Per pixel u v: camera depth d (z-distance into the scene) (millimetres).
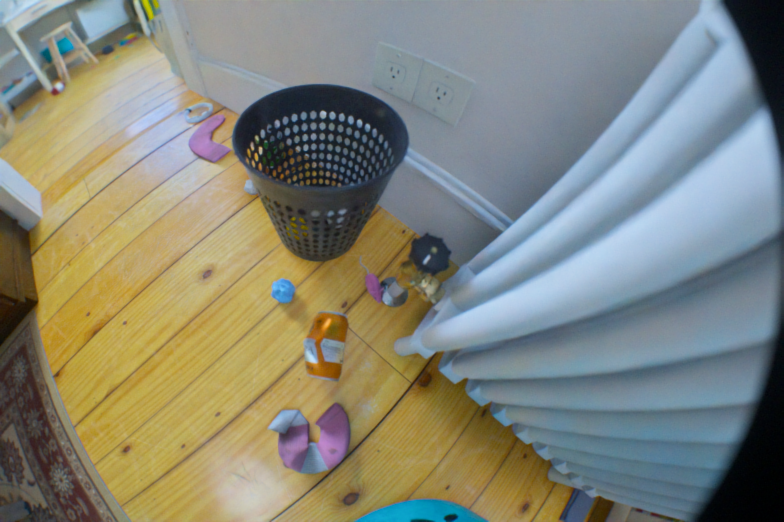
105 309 479
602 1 85
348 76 416
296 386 414
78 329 452
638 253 60
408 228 569
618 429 95
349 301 490
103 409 370
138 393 395
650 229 54
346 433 357
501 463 306
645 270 57
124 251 554
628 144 103
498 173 328
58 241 575
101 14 1362
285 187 280
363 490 314
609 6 83
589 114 170
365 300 490
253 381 418
